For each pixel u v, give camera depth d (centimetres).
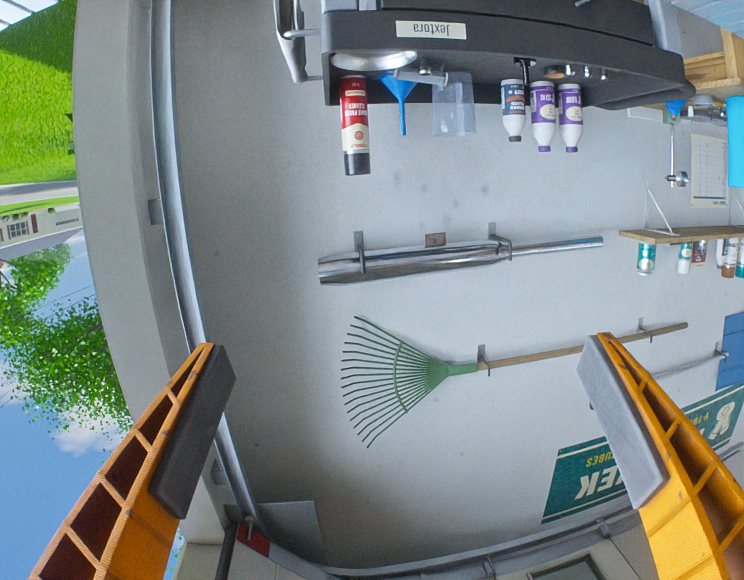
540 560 117.9
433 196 112.2
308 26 95.9
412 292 118.3
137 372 84.4
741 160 77.2
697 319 140.0
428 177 110.7
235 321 113.2
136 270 78.9
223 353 7.0
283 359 118.1
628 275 128.3
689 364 141.1
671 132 108.8
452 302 120.9
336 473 131.4
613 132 114.6
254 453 125.2
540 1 52.5
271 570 95.0
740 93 69.9
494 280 121.1
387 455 132.1
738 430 171.6
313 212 108.8
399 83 83.0
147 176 81.5
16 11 31.3
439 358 125.0
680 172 103.0
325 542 140.3
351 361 121.2
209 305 111.0
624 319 132.7
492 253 107.8
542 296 124.9
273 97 99.6
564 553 118.7
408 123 106.2
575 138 94.2
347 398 124.2
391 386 125.2
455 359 125.9
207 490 95.2
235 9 91.6
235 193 104.5
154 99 75.2
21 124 268.1
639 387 5.4
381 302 117.8
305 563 108.1
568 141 95.6
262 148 102.6
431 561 120.8
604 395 6.0
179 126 97.7
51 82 204.6
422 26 51.4
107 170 72.7
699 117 111.6
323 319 116.7
